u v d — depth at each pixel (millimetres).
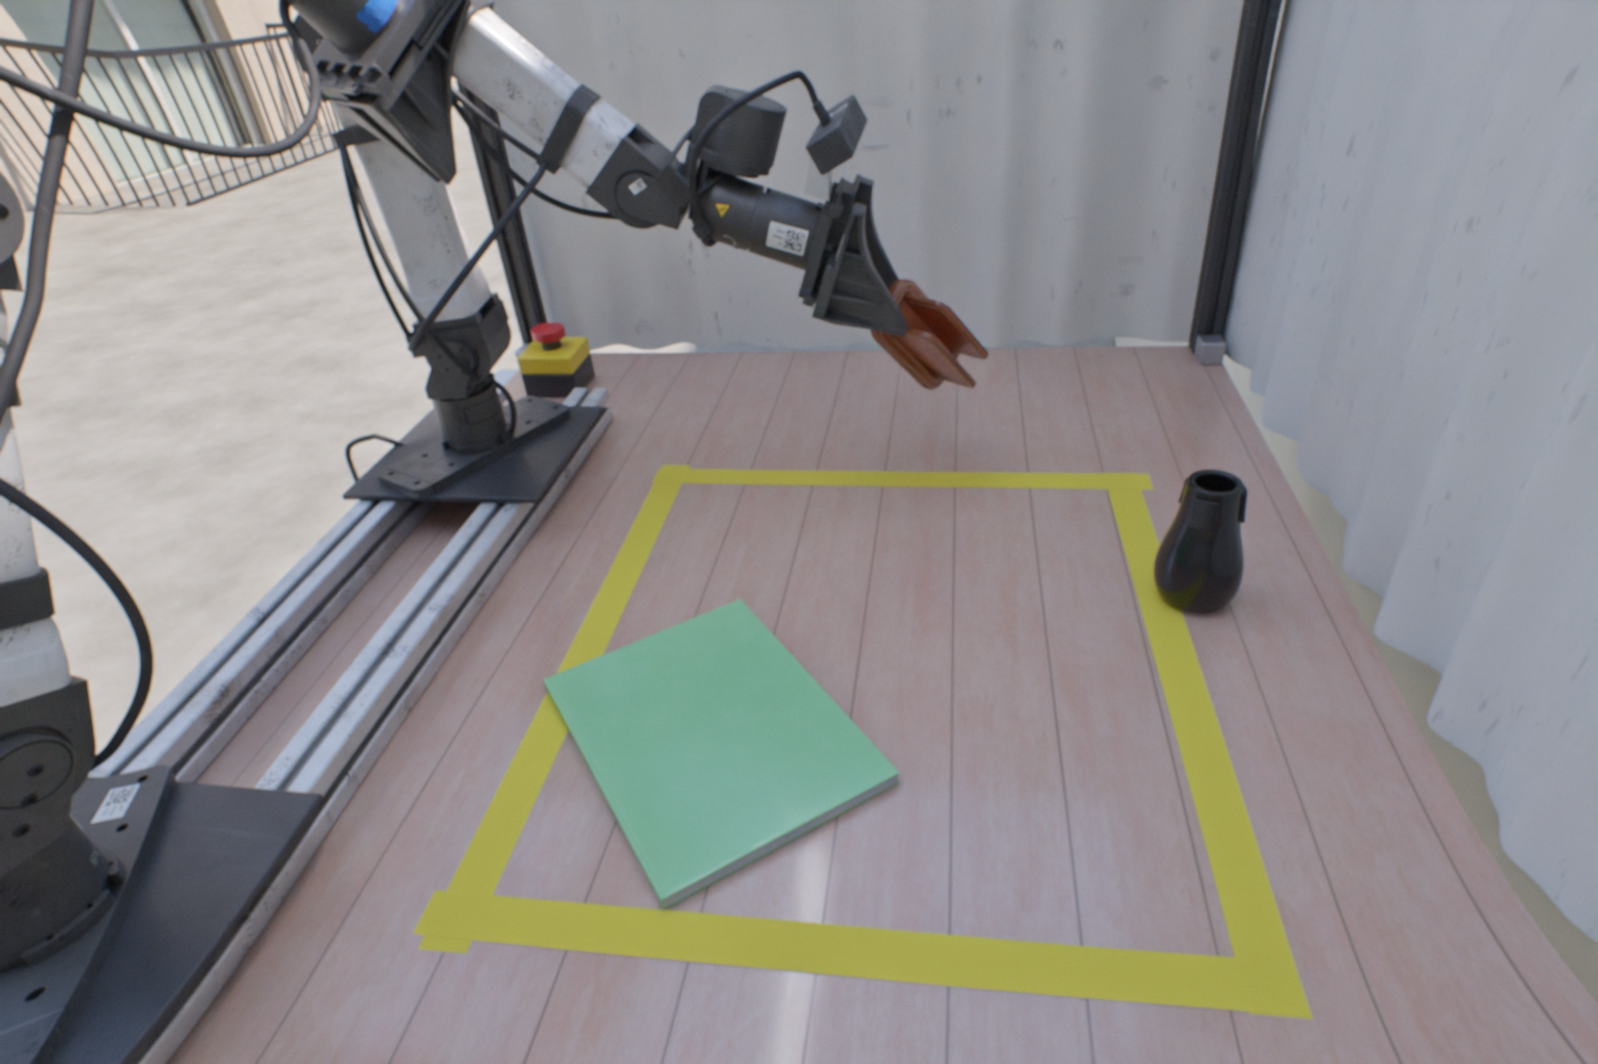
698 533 888
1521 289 545
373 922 558
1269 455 931
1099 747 632
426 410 3282
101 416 3452
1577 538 508
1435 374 647
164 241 5602
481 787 642
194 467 3044
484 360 877
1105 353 1162
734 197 794
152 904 525
